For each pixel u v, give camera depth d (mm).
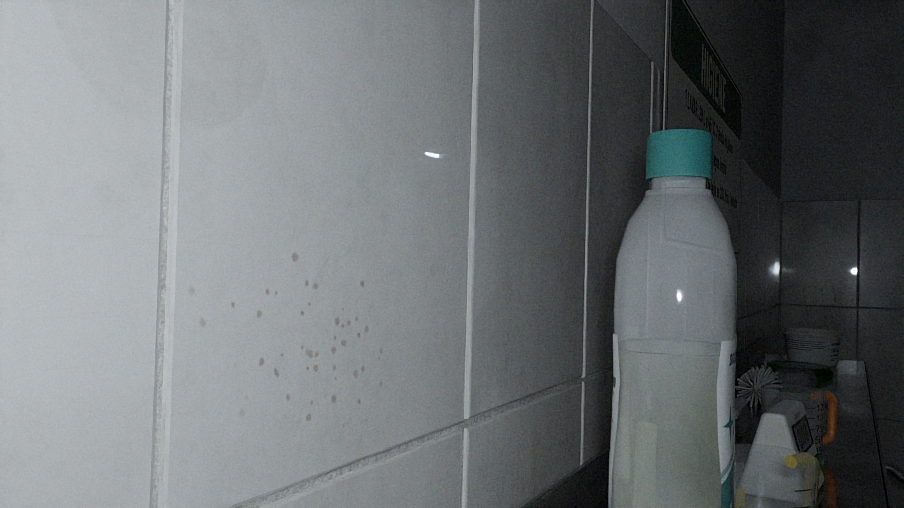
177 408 227
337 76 294
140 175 213
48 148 189
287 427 271
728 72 1176
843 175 2094
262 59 256
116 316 207
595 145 590
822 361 1528
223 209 242
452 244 380
